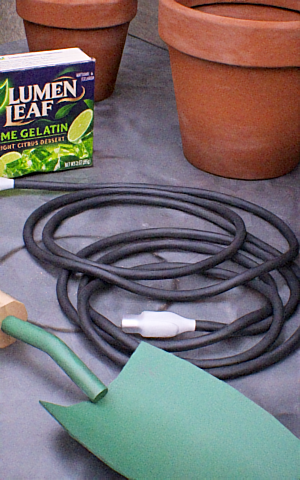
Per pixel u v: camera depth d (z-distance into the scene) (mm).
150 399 446
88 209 614
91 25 720
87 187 630
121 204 621
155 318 490
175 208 617
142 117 746
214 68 615
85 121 650
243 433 424
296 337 492
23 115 627
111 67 758
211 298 531
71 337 494
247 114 628
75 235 584
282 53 598
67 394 455
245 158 648
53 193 630
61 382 462
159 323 488
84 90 639
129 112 753
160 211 616
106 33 734
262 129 635
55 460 416
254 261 556
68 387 459
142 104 769
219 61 605
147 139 711
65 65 626
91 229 592
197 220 608
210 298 531
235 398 436
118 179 652
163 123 738
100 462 416
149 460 411
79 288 523
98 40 734
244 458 415
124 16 734
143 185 634
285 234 589
